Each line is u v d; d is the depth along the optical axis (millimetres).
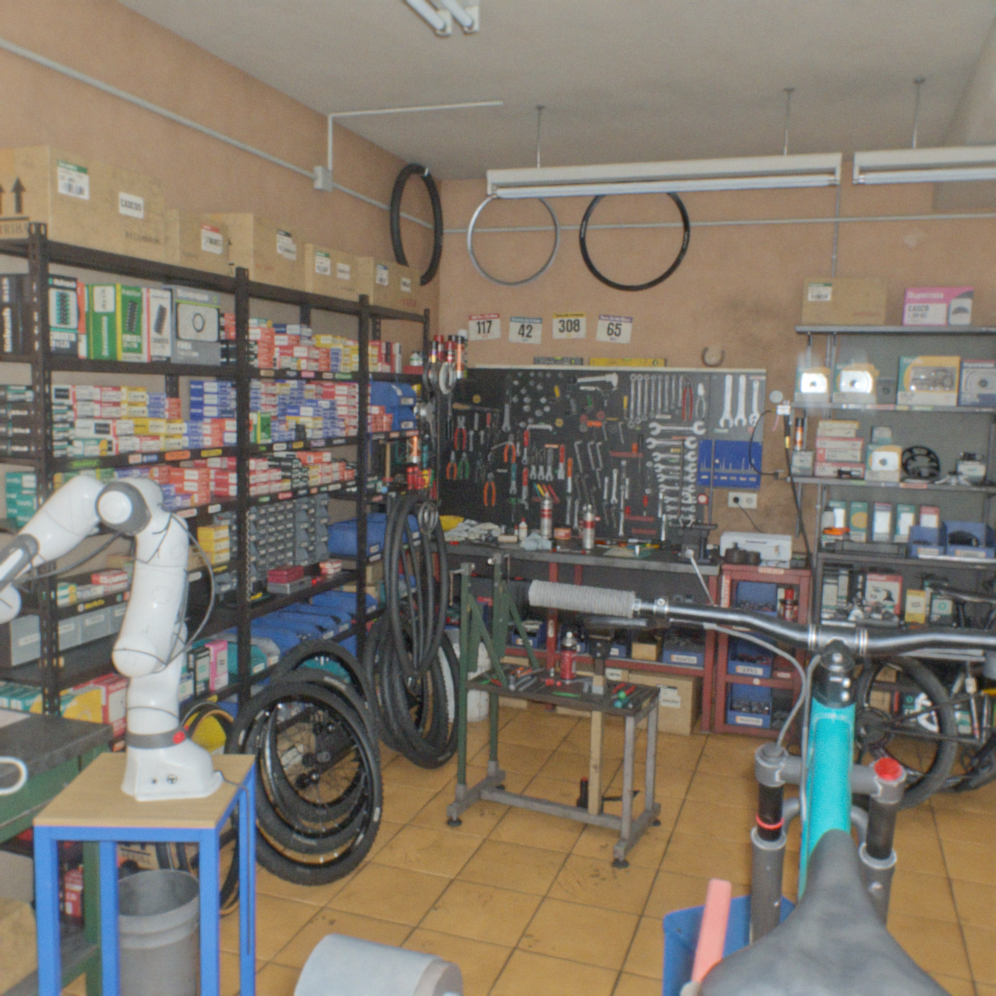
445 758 4553
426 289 5800
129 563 3072
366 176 4989
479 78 3949
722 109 4290
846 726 1122
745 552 4996
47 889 2091
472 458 6012
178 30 3497
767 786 1244
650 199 5528
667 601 1218
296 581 3995
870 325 4914
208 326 3330
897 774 1182
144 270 2975
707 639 5045
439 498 6109
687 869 3627
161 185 3030
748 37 3422
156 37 3429
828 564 5305
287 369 3787
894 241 5146
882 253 5170
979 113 3407
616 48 3565
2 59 2815
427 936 3139
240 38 3561
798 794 4339
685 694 5029
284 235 3730
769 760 1224
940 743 4012
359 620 4506
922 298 4854
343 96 4242
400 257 5263
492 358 5924
